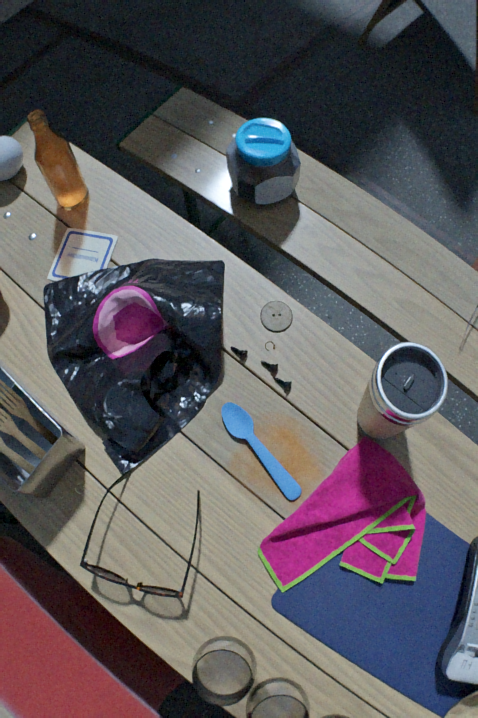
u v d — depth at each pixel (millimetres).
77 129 1849
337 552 677
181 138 1239
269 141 1040
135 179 1765
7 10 2075
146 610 672
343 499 682
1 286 810
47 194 856
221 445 729
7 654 864
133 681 1096
